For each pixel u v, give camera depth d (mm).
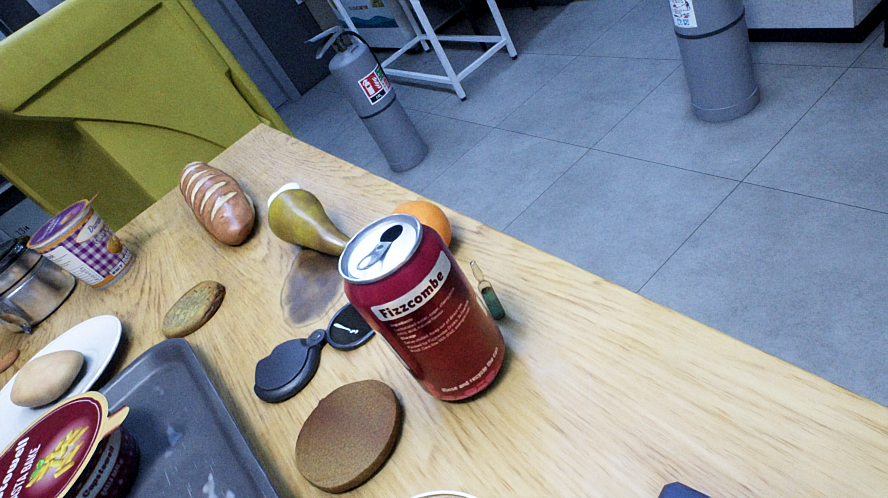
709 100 1893
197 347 570
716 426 281
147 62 1688
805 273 1367
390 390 387
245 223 686
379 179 656
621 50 2621
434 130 2929
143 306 703
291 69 4464
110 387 552
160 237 857
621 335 346
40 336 790
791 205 1533
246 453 391
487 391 362
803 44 2022
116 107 1605
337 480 350
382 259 313
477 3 3939
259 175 854
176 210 916
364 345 451
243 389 483
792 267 1395
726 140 1842
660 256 1616
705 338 318
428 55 3841
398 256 308
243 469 400
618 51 2627
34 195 2058
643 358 327
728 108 1879
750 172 1691
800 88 1859
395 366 418
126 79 1633
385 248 317
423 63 3769
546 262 424
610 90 2407
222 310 602
